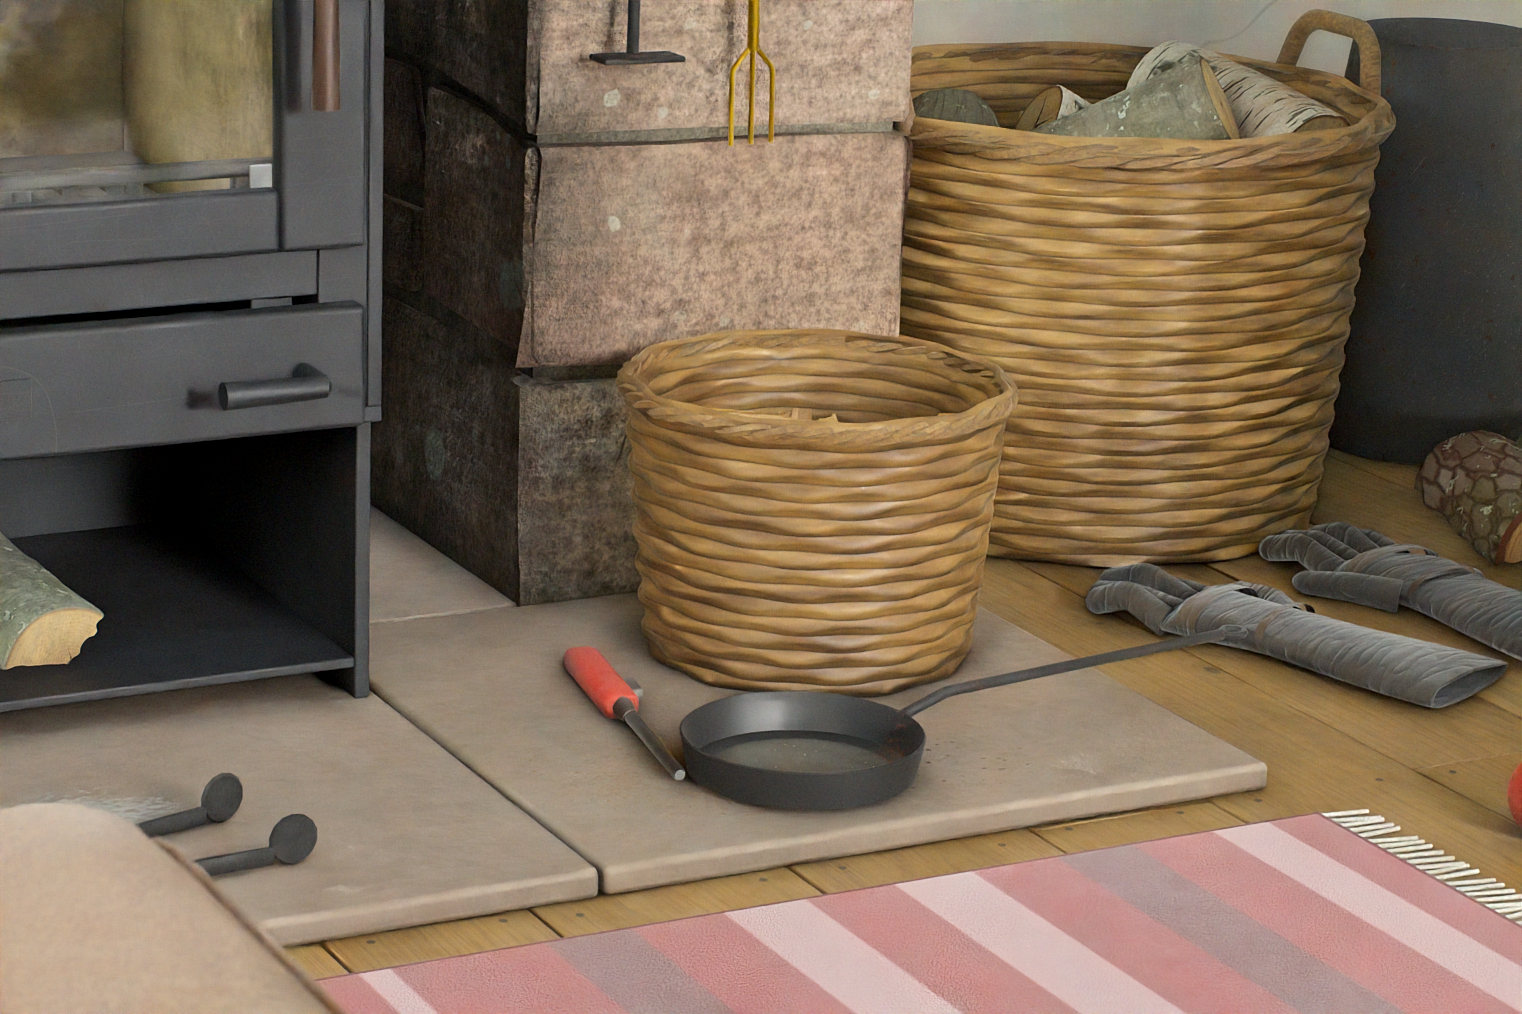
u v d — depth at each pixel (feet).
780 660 9.547
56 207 8.640
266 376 8.983
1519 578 11.060
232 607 9.794
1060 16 12.345
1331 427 12.332
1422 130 11.944
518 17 9.932
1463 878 8.785
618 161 10.048
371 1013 7.800
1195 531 11.017
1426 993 8.089
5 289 8.712
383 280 11.009
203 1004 3.010
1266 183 10.674
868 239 10.499
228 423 8.969
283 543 9.809
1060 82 12.040
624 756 9.154
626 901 8.481
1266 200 10.705
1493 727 9.809
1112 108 10.892
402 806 8.783
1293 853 8.842
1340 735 9.700
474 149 10.268
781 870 8.690
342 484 9.404
